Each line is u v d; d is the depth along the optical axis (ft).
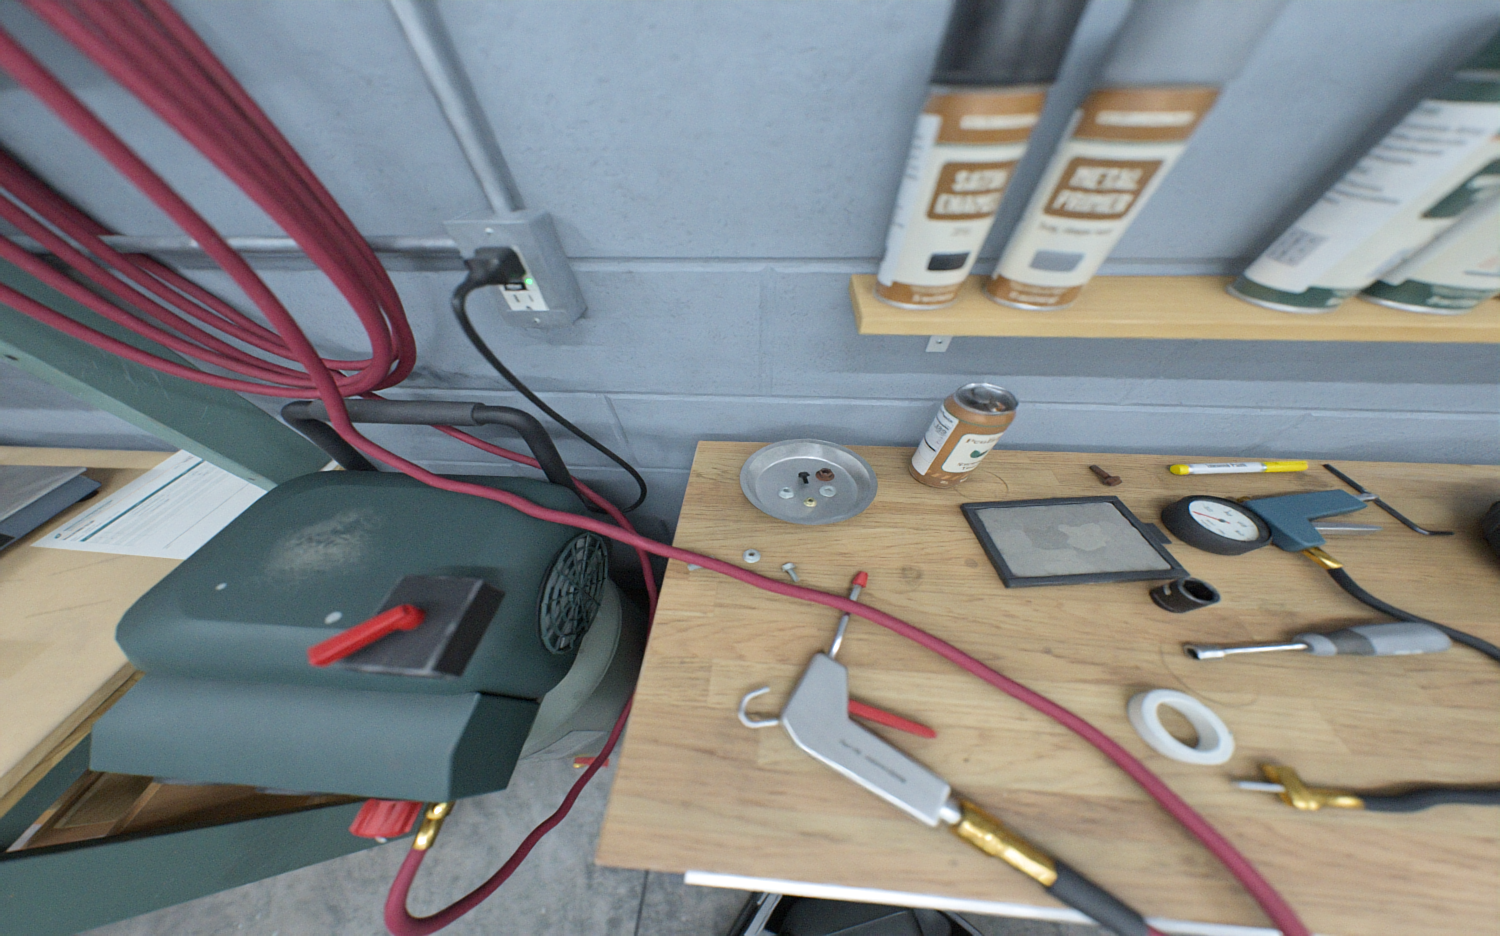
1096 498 1.580
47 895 1.411
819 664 1.149
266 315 1.061
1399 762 1.016
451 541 1.335
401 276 1.385
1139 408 1.683
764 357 1.587
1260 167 0.985
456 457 2.345
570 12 0.843
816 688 1.104
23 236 1.272
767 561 1.456
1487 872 0.880
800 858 0.919
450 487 1.431
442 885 2.836
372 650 0.962
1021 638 1.248
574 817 3.075
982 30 0.669
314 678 1.132
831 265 1.262
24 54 0.670
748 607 1.337
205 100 0.865
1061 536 1.469
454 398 1.907
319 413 1.437
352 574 1.256
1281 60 0.835
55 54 0.953
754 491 1.617
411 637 0.981
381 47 0.906
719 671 1.200
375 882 2.853
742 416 1.879
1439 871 0.883
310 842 2.242
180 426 1.641
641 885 2.815
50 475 1.942
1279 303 1.025
